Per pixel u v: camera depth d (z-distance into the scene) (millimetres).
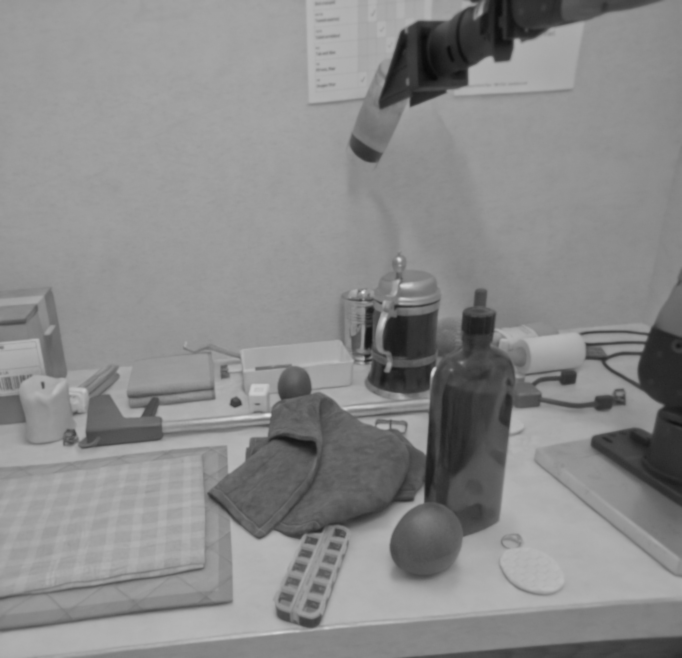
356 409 868
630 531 603
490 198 1072
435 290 901
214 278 1089
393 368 924
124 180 1022
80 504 699
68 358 1125
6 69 956
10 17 932
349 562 596
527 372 973
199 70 972
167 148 1008
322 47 970
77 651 519
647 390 641
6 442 880
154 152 1009
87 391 954
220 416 864
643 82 1024
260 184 1037
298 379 888
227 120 999
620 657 600
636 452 696
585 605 531
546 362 963
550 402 862
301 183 1041
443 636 532
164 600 555
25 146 995
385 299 873
